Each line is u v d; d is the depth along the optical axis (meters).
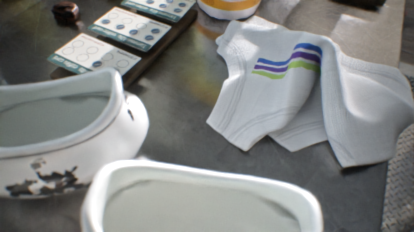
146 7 0.402
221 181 0.191
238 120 0.312
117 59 0.335
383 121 0.301
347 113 0.289
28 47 0.379
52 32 0.399
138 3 0.407
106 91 0.253
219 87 0.347
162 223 0.235
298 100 0.304
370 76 0.361
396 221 1.212
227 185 0.195
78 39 0.354
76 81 0.240
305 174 0.280
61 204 0.254
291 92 0.304
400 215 1.229
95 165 0.219
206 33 0.411
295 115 0.306
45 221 0.245
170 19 0.387
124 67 0.328
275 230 0.221
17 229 0.240
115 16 0.386
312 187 0.272
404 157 1.406
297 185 0.273
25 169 0.209
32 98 0.244
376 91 0.318
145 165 0.187
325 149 0.298
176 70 0.363
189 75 0.358
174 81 0.351
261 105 0.319
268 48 0.374
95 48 0.345
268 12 0.448
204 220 0.237
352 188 0.273
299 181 0.275
